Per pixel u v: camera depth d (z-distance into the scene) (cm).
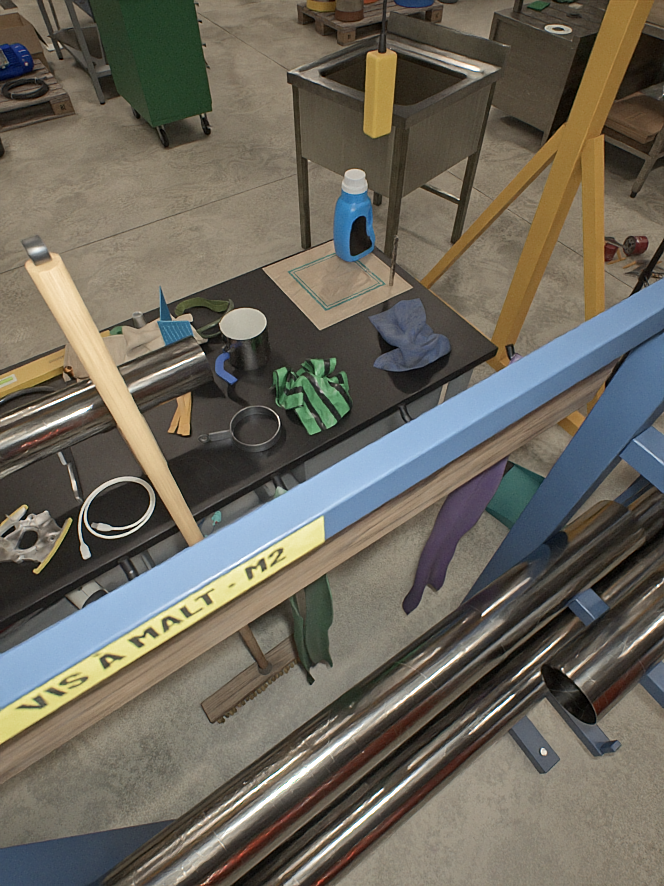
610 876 128.0
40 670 23.6
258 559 27.5
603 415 64.5
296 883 88.3
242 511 164.4
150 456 53.3
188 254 280.0
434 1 495.3
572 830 133.4
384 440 31.2
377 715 70.0
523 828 133.6
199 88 334.4
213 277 268.3
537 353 35.5
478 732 101.8
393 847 131.4
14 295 259.9
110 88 409.9
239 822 63.2
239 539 27.4
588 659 74.9
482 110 226.5
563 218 157.5
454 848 131.3
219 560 26.7
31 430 85.0
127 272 270.8
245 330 124.7
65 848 62.3
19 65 380.8
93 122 374.4
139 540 95.8
